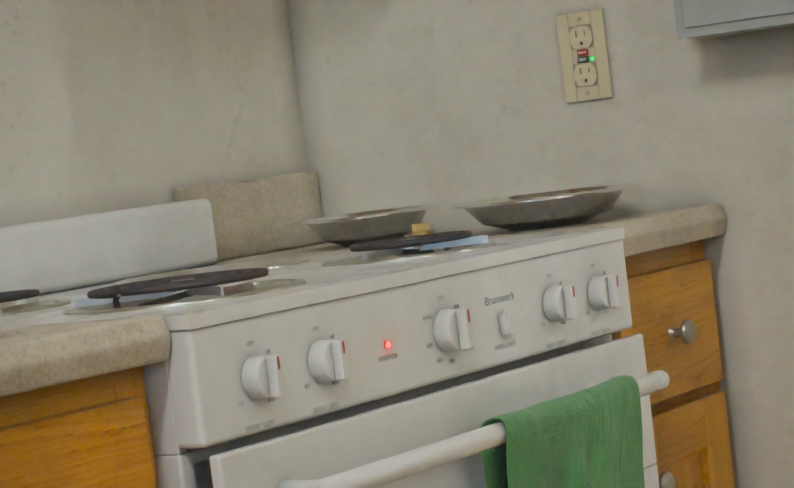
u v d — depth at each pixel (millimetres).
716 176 2690
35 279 2490
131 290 1993
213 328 1839
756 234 2666
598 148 2782
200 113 2871
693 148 2704
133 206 2749
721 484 2658
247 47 2962
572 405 2166
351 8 2981
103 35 2725
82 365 1732
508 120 2856
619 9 2743
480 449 2032
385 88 2963
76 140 2671
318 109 3032
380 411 2007
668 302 2578
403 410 2036
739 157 2669
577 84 2788
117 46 2746
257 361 1861
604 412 2210
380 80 2966
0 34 2574
